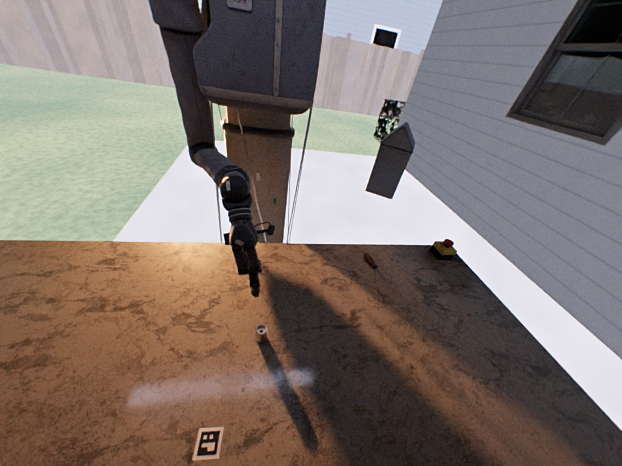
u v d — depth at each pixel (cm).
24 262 67.4
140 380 49.2
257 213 129.2
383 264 89.9
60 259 70.0
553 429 53.5
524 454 49.0
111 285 65.7
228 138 103.1
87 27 554.7
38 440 40.3
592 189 169.8
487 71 250.7
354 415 50.0
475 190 263.1
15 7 518.6
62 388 46.3
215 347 56.7
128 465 39.6
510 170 226.2
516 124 221.3
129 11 548.1
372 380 56.1
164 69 626.0
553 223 192.3
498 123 238.3
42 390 45.6
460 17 286.1
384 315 71.4
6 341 51.2
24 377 46.8
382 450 46.1
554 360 67.8
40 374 47.5
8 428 40.9
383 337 65.5
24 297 59.4
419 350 64.0
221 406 47.8
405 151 254.8
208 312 63.6
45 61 581.7
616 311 157.6
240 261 55.8
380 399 53.1
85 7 533.9
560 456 49.6
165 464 40.3
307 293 73.6
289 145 109.6
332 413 49.7
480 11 259.6
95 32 562.1
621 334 155.3
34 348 51.0
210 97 73.0
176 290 67.5
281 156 111.0
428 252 100.4
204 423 45.3
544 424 54.1
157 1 60.8
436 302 78.6
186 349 55.4
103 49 583.3
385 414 51.0
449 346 66.3
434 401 54.5
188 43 68.8
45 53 572.5
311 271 81.4
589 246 171.0
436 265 94.2
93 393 46.4
